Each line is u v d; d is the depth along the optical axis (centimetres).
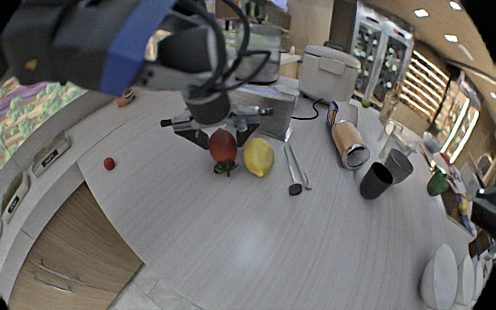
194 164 32.2
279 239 21.8
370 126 52.0
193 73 12.3
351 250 19.5
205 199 26.4
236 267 18.7
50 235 22.6
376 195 23.6
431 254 13.3
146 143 36.9
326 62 45.2
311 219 24.1
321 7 167.7
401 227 20.7
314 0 163.2
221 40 10.0
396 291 11.7
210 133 40.2
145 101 57.9
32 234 14.4
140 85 12.8
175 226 22.5
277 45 240.8
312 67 52.1
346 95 52.8
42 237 18.9
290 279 17.4
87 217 39.4
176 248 20.0
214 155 28.7
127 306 59.8
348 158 30.9
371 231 21.4
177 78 11.2
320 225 23.2
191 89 13.4
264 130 40.8
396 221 21.9
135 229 21.1
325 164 33.7
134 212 23.2
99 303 41.8
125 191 26.1
